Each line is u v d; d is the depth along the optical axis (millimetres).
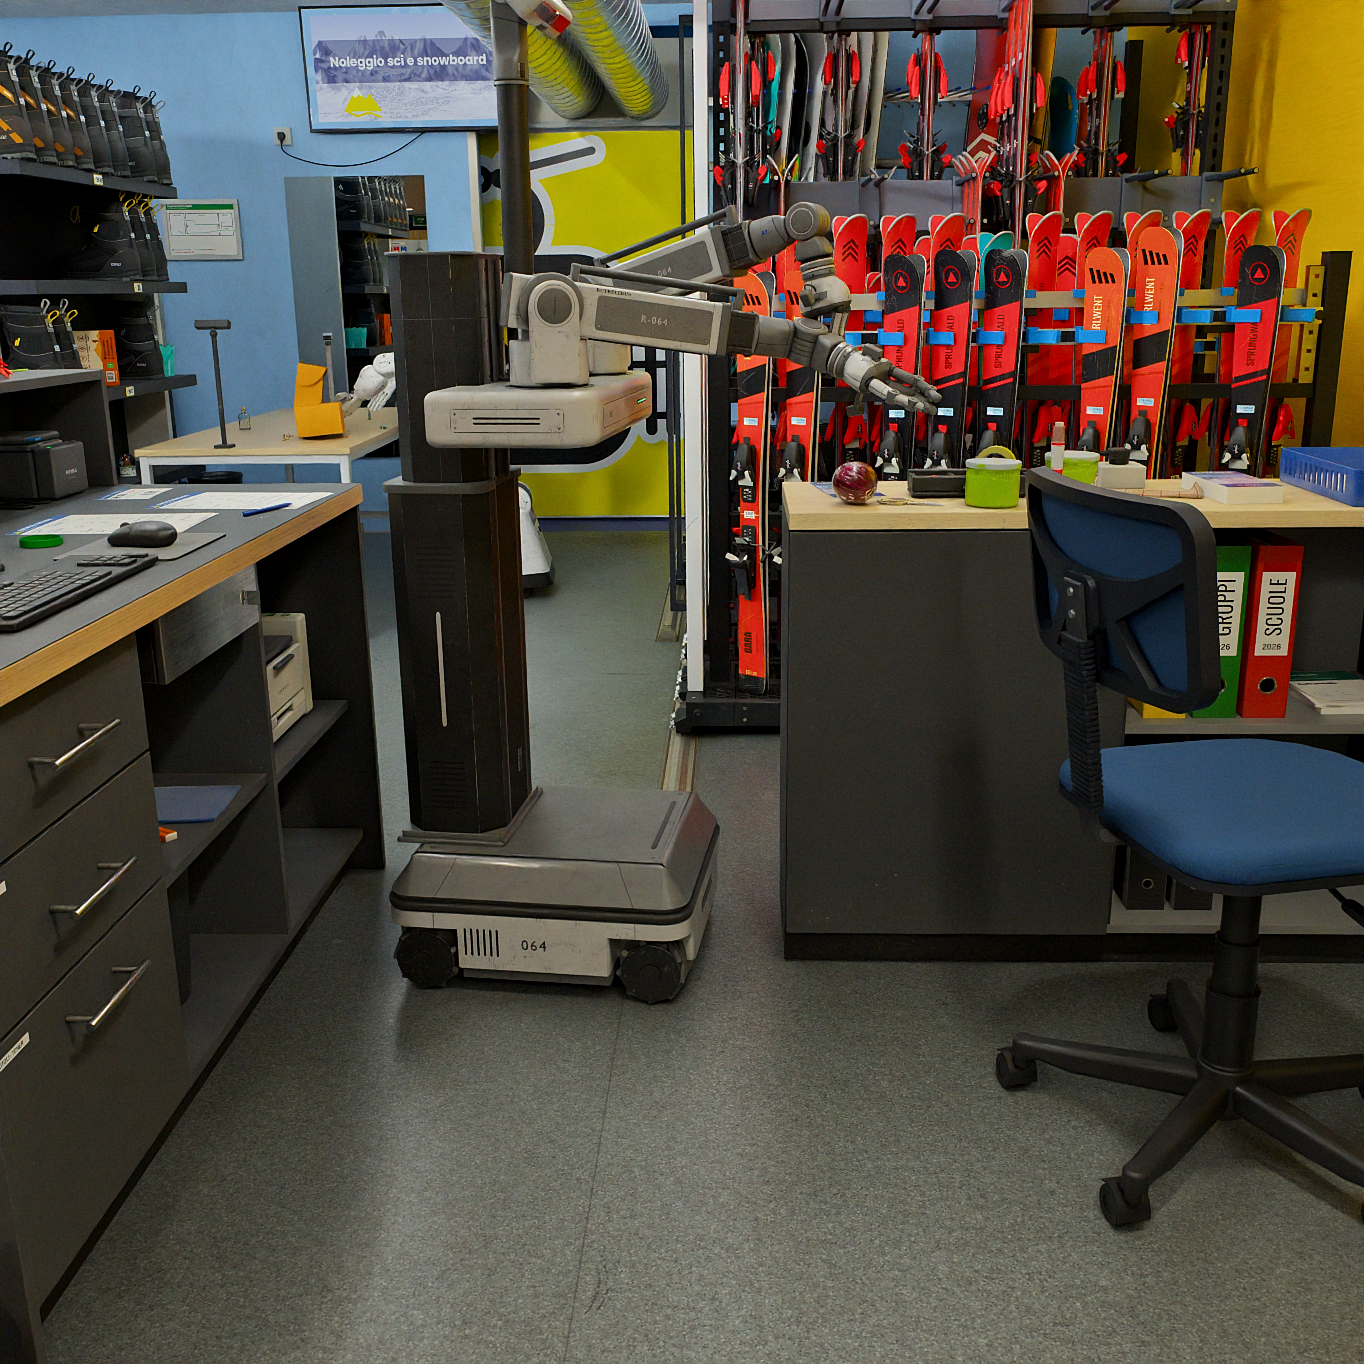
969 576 2404
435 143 6971
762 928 2812
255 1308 1775
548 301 2176
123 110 5326
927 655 2445
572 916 2472
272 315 7231
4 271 4982
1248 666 2497
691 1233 1906
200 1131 2153
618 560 6658
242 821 2529
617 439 7676
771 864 3123
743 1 4673
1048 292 3874
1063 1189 1989
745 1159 2067
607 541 7165
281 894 2565
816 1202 1967
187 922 2331
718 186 4859
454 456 2415
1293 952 2635
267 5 6679
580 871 2492
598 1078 2284
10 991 1566
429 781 2564
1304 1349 1685
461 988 2585
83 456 2803
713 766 3769
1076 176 5048
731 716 3981
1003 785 2505
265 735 2482
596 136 7255
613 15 4619
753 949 2723
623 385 2421
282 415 6335
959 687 2459
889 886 2566
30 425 2882
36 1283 1623
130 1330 1740
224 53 6896
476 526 2438
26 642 1599
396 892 2531
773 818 3394
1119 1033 2401
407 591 2470
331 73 6799
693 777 3681
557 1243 1889
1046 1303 1767
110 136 5120
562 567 6506
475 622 2477
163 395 5929
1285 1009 2473
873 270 5052
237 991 2378
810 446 3867
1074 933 2577
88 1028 1677
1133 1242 1877
